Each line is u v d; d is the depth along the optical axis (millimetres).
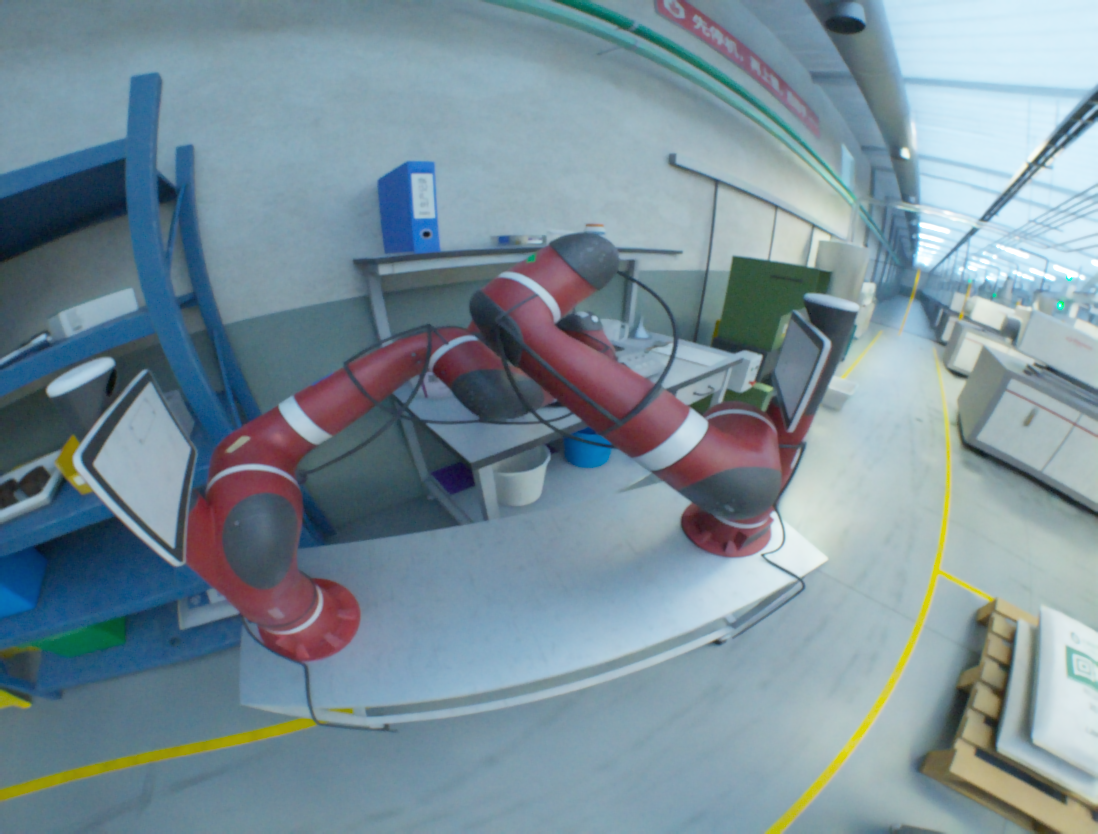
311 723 630
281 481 403
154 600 556
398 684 405
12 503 299
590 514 789
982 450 1819
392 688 397
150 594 557
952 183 2951
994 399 1595
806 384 401
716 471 394
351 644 465
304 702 338
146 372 295
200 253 685
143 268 353
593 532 738
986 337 3008
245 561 315
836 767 375
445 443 948
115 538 693
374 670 424
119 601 490
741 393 2002
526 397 563
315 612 444
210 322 805
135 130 187
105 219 428
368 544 688
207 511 317
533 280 405
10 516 268
